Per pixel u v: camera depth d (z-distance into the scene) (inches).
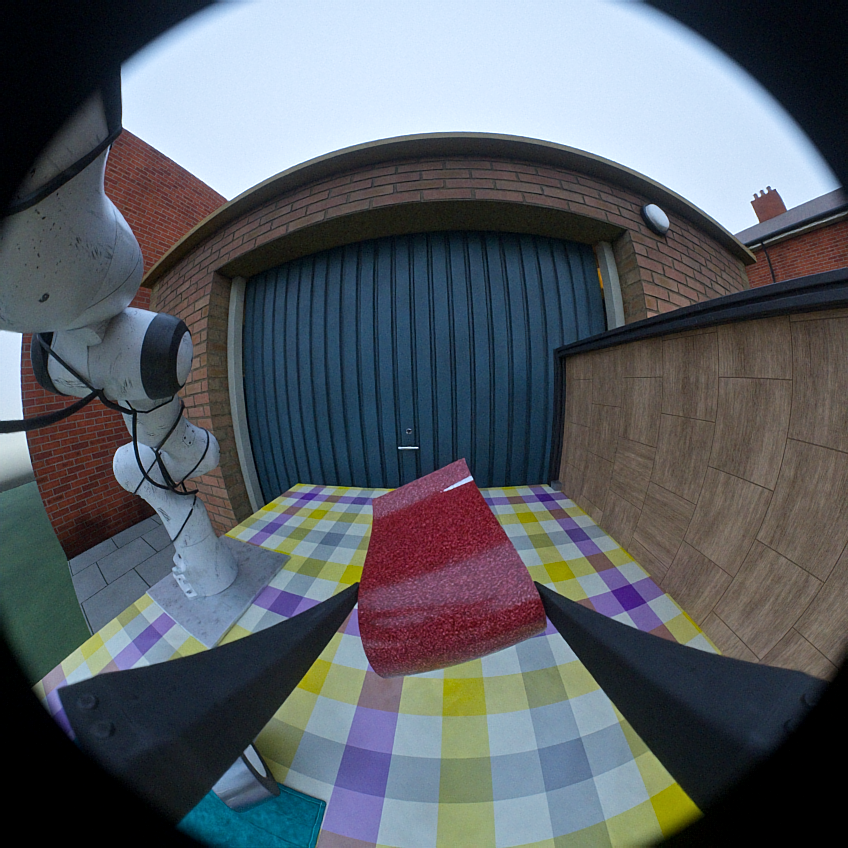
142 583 21.94
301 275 37.23
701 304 6.96
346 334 38.63
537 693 6.37
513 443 40.01
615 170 16.40
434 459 41.94
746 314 3.85
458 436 40.55
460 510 5.63
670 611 7.76
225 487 37.52
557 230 28.76
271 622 10.82
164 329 4.49
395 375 39.87
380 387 40.00
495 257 33.87
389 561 4.54
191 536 10.78
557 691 6.11
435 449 41.81
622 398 18.78
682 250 20.21
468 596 3.32
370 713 5.82
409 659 2.69
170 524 9.54
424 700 6.89
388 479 43.17
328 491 36.12
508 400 38.68
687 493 10.19
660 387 13.40
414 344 38.61
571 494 29.43
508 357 37.57
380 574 4.18
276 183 21.84
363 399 40.64
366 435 41.87
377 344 39.06
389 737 4.47
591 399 24.68
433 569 4.01
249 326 39.55
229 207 22.29
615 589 12.32
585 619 2.09
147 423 6.90
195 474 12.15
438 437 40.90
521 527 24.40
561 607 2.64
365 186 24.56
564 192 22.00
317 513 28.61
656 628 7.18
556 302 34.55
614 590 12.27
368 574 4.24
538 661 8.53
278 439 43.77
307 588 15.23
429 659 2.70
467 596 3.32
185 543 10.24
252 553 17.73
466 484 6.62
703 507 8.42
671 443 12.35
